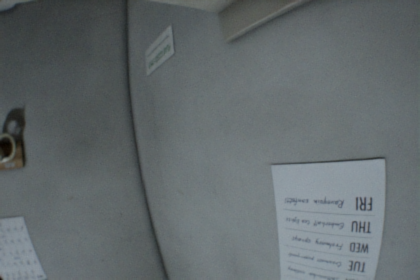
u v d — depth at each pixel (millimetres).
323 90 311
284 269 399
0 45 560
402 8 177
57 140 752
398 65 209
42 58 711
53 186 720
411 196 209
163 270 958
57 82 760
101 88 884
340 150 301
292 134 367
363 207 271
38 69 702
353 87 271
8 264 497
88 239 776
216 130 522
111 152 893
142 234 928
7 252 513
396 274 210
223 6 408
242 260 505
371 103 253
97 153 855
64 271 672
